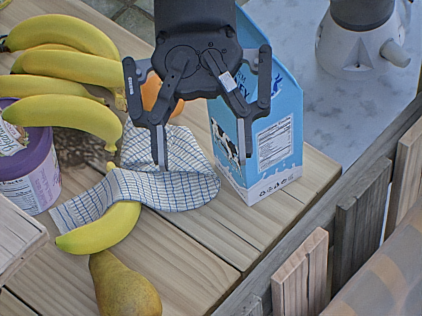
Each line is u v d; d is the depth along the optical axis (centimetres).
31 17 137.2
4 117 111.6
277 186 118.6
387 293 110.3
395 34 139.6
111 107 128.4
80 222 120.3
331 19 138.7
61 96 111.8
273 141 110.2
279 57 146.7
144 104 123.9
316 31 145.2
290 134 111.0
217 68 86.6
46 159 115.0
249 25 98.3
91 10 136.4
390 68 143.0
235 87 86.2
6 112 111.4
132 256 117.8
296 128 110.7
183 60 86.8
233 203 119.4
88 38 124.7
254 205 118.9
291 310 113.5
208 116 113.7
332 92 142.6
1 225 80.9
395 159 115.4
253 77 100.3
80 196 122.0
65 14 136.7
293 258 106.5
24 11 137.8
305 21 149.2
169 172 122.0
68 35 125.0
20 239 80.0
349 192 108.8
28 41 126.6
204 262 116.2
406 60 137.5
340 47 139.5
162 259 117.1
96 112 113.7
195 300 114.0
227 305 107.6
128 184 118.0
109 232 112.9
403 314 118.8
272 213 118.1
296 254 106.7
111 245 114.3
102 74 122.1
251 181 114.4
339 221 110.6
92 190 122.2
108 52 124.9
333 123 140.2
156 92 122.3
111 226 113.2
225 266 115.6
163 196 120.0
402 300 113.0
